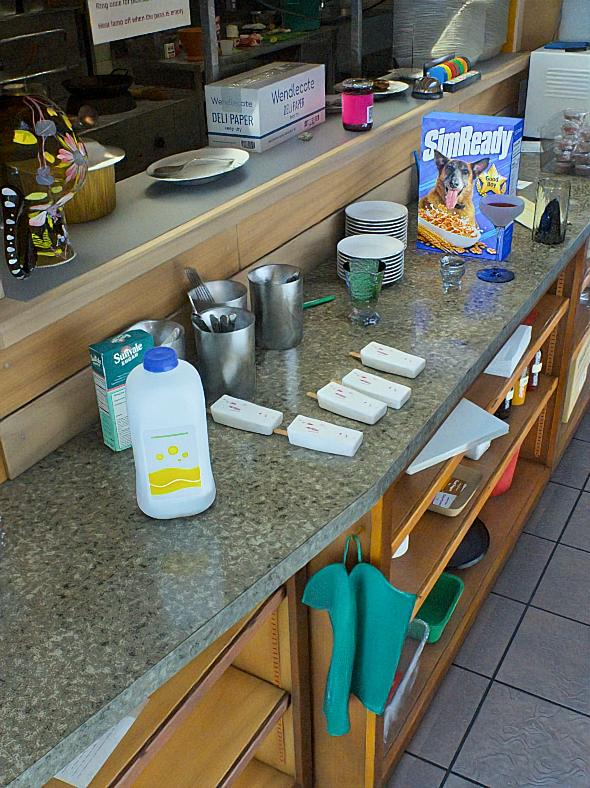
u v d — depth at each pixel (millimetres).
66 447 1345
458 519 1981
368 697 1572
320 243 1956
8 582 1078
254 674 1681
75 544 1140
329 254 2009
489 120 1861
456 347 1605
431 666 2016
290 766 1769
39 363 1266
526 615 2367
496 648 2267
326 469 1275
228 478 1261
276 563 1097
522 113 3158
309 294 1837
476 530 2420
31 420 1274
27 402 1271
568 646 2265
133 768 1185
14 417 1242
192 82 5285
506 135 1832
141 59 5340
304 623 1554
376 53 8021
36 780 857
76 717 896
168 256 1373
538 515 2747
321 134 1933
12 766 845
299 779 1755
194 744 1541
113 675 944
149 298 1460
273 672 1638
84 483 1260
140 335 1285
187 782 1474
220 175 1619
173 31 5843
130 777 1183
